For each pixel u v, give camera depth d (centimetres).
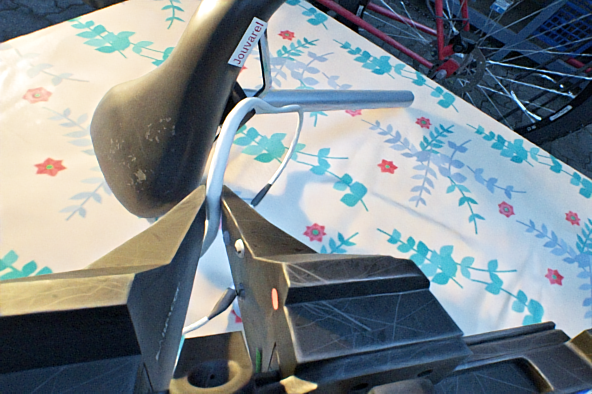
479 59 63.4
